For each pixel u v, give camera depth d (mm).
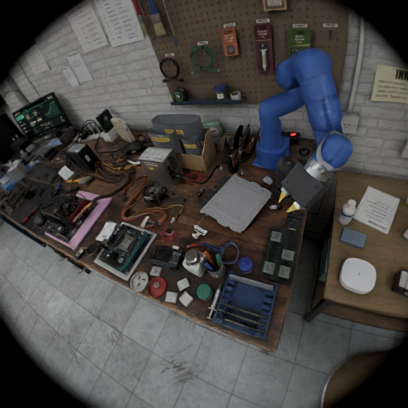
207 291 607
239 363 1217
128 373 1297
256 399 1072
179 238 779
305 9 567
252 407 1047
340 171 1018
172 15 733
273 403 1037
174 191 941
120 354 1388
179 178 987
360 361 868
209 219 802
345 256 767
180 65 901
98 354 1412
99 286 1774
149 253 769
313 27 602
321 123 477
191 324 1429
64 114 1447
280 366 1156
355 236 788
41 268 2048
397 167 879
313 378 1070
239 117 1032
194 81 942
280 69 522
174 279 684
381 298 644
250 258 670
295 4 567
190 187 934
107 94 1243
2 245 2450
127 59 992
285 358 1177
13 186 1369
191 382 1201
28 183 1329
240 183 825
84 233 893
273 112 713
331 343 1162
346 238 793
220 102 912
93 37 941
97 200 1012
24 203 1191
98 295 1721
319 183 541
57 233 883
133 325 1505
